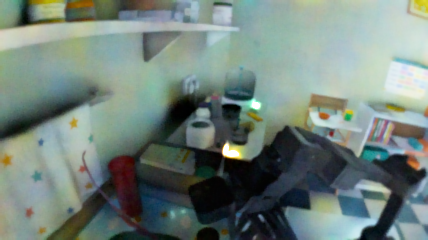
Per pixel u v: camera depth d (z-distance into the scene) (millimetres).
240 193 260
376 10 1603
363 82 1905
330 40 1847
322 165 251
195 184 254
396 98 1855
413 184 312
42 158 339
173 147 828
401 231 1439
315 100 1958
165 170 672
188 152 759
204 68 1469
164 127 1020
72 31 241
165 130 1037
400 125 1919
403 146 1730
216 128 1173
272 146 281
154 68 834
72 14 327
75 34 247
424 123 1556
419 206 1685
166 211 588
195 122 941
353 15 1691
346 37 1792
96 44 513
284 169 266
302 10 1810
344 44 1823
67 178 394
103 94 502
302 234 688
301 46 1948
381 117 1645
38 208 328
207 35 1376
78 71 474
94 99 469
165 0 798
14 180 280
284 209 1756
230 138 1081
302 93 2129
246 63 2162
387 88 1848
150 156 731
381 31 1664
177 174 665
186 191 687
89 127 448
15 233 268
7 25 271
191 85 1132
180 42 1020
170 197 684
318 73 2004
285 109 2247
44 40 204
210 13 1372
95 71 532
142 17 526
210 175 724
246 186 261
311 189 2000
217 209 222
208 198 235
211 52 1562
